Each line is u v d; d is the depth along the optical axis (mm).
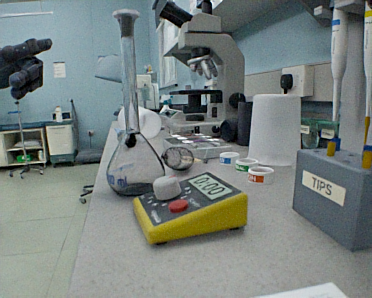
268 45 1043
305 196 261
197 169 457
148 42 4593
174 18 779
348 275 175
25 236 2024
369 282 166
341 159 226
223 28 1276
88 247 221
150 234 215
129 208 301
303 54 847
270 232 240
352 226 199
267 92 1000
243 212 239
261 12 1014
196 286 173
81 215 2410
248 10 993
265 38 1057
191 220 223
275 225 253
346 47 360
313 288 163
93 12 4243
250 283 174
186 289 170
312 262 193
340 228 212
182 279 180
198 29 751
